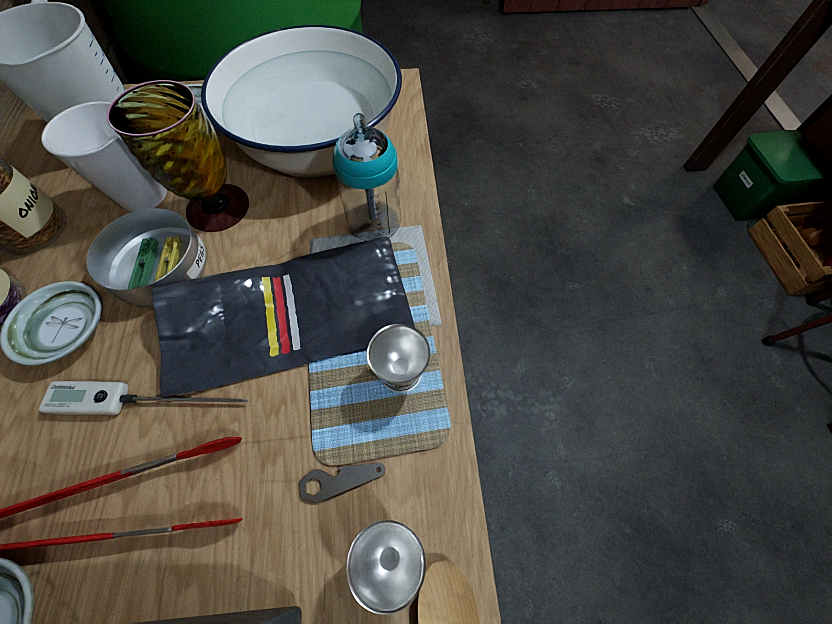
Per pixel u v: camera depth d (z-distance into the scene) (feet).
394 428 1.226
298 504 1.136
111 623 1.012
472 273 4.815
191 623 0.911
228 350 1.333
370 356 1.160
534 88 6.459
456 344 1.363
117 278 1.483
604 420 3.999
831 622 3.243
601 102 6.290
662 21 7.358
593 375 4.217
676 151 5.775
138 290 1.331
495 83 6.523
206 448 1.165
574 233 5.091
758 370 4.236
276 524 1.113
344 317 1.373
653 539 3.518
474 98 6.346
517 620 3.256
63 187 1.705
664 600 3.314
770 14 7.456
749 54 6.871
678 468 3.788
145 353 1.351
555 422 3.991
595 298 4.649
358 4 2.591
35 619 1.016
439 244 1.559
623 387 4.155
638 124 6.048
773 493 3.686
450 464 1.184
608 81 6.537
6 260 1.531
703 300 4.632
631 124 6.048
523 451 3.864
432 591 1.017
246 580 1.053
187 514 1.125
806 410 4.038
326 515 1.123
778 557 3.452
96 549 1.087
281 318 1.402
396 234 1.580
